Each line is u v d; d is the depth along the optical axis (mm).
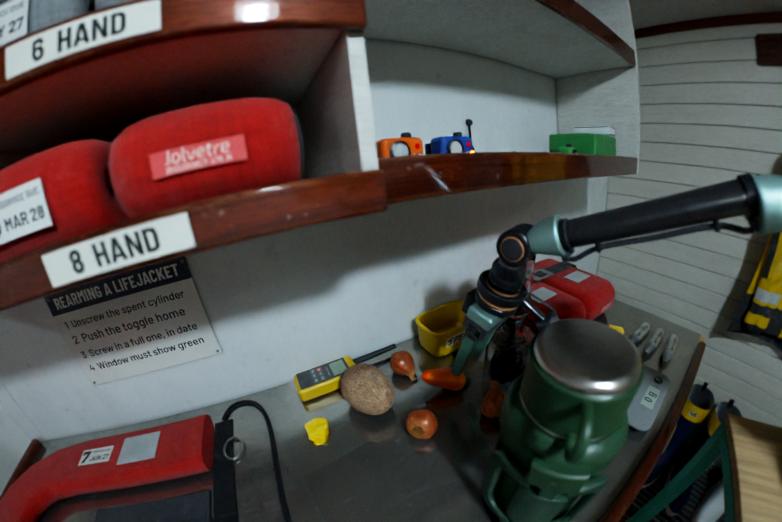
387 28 374
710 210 136
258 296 460
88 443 285
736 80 371
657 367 395
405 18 342
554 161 342
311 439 387
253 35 151
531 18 321
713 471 531
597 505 220
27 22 62
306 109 338
